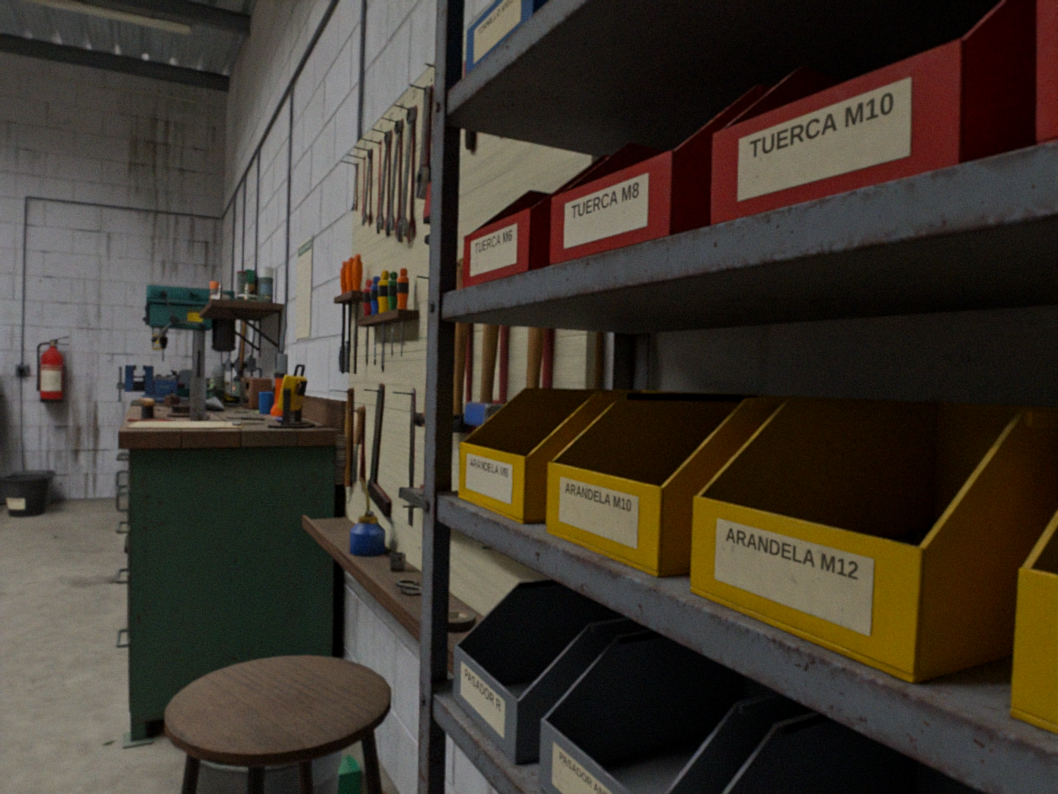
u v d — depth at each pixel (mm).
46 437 5617
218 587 2084
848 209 326
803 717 485
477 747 676
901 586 309
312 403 2591
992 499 325
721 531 412
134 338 5896
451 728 733
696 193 470
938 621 309
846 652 334
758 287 458
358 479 2027
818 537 350
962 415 521
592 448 616
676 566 475
